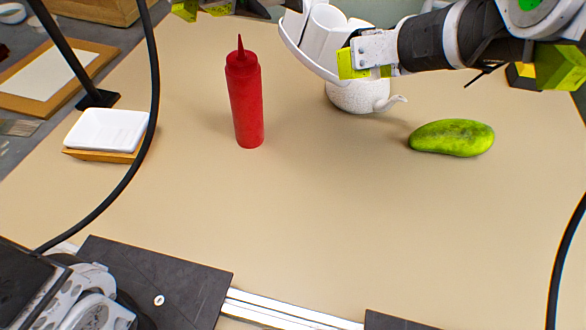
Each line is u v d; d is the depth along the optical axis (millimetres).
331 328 352
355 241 444
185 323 332
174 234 440
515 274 423
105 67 828
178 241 434
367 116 602
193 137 553
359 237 448
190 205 469
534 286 414
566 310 397
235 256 424
